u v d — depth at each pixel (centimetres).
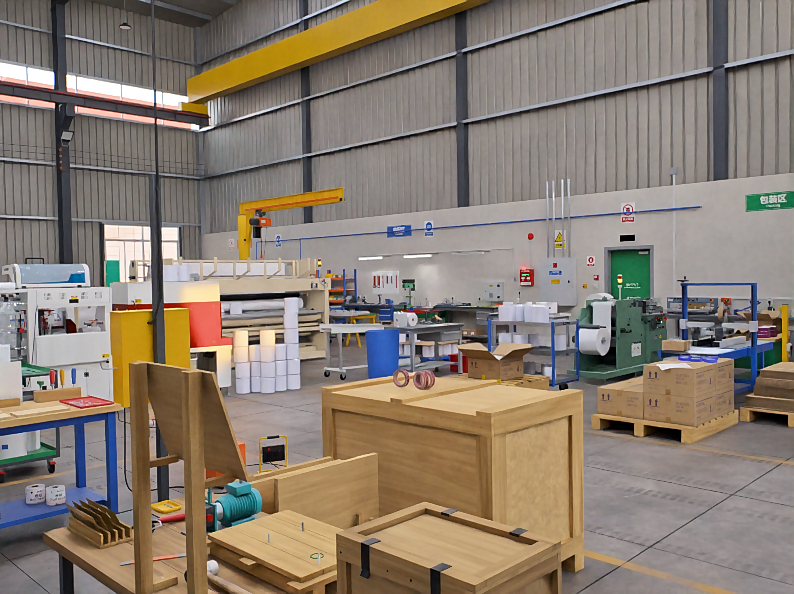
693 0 1312.8
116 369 481.7
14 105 2114.6
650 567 376.1
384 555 176.4
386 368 1015.5
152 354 489.9
